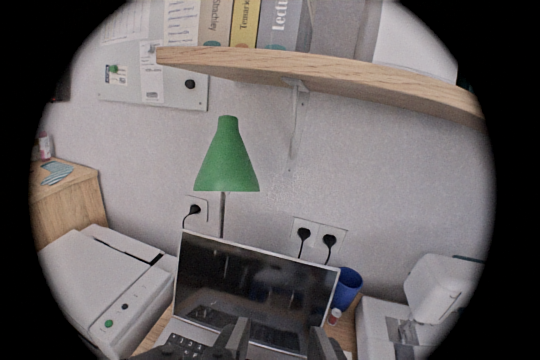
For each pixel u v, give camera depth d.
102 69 0.539
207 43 0.267
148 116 0.570
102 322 0.369
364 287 0.593
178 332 0.406
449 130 0.382
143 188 0.686
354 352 0.417
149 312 0.453
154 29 0.456
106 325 0.363
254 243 0.642
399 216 0.484
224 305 0.405
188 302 0.420
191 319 0.424
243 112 0.493
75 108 0.642
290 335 0.387
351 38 0.373
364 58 0.236
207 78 0.473
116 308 0.407
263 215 0.592
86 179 0.657
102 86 0.562
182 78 0.489
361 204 0.500
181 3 0.415
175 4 0.419
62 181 0.580
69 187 0.609
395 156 0.436
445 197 0.435
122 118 0.599
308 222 0.550
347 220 0.527
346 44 0.380
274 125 0.485
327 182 0.503
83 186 0.661
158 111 0.555
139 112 0.574
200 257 0.404
